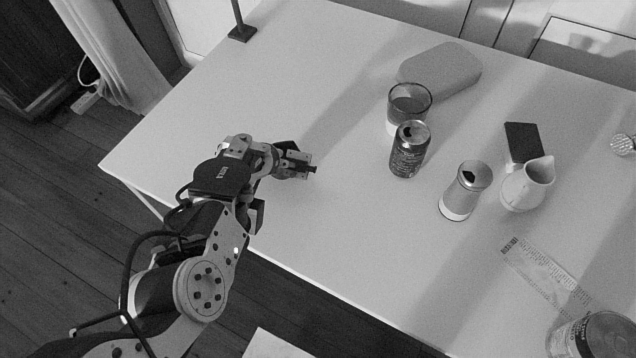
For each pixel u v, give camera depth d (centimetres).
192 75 90.2
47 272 139.8
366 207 69.2
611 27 85.3
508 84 85.1
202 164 42.2
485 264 62.6
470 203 61.6
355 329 125.6
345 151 76.3
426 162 74.2
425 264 63.0
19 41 155.4
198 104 84.8
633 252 62.7
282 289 133.8
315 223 67.8
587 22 87.1
